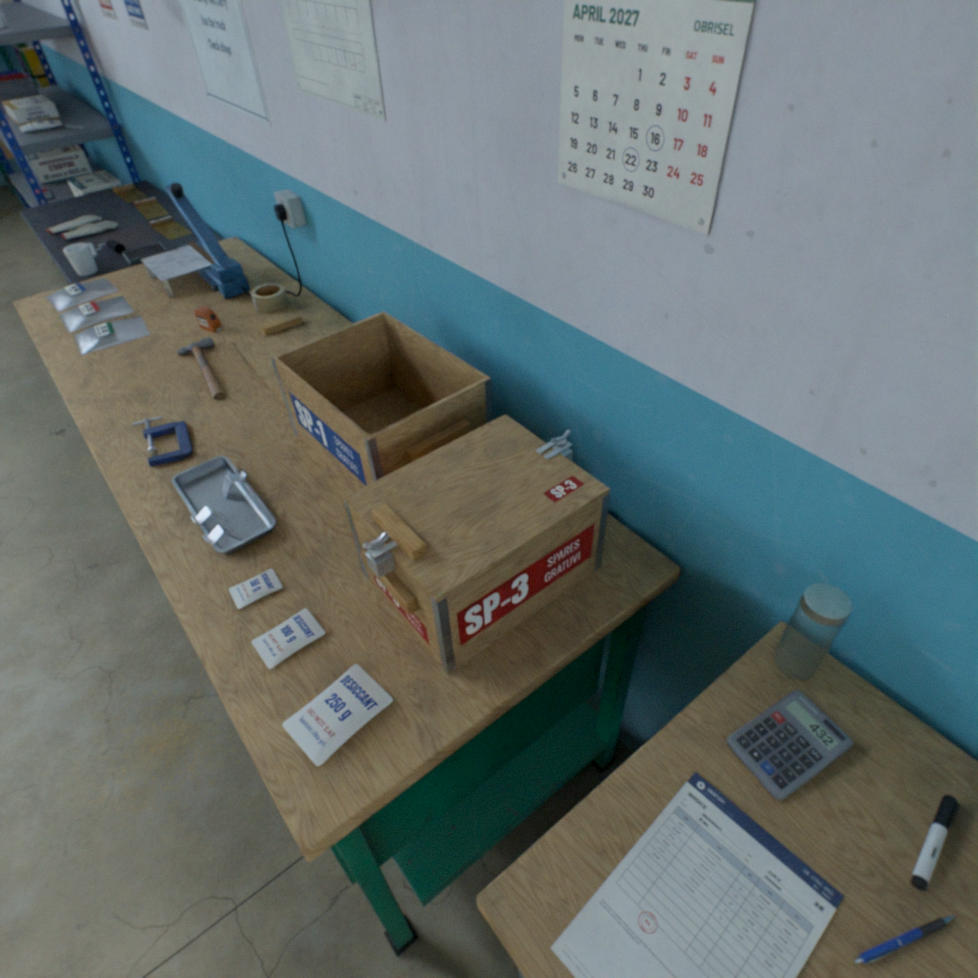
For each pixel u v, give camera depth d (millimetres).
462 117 1164
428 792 1237
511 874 810
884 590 909
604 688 1535
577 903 784
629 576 1210
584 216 1038
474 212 1264
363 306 1897
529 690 1074
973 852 807
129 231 2777
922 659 911
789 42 689
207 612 1190
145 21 2267
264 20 1584
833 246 749
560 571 1132
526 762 1645
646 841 829
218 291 2123
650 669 1530
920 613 879
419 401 1614
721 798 864
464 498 1081
